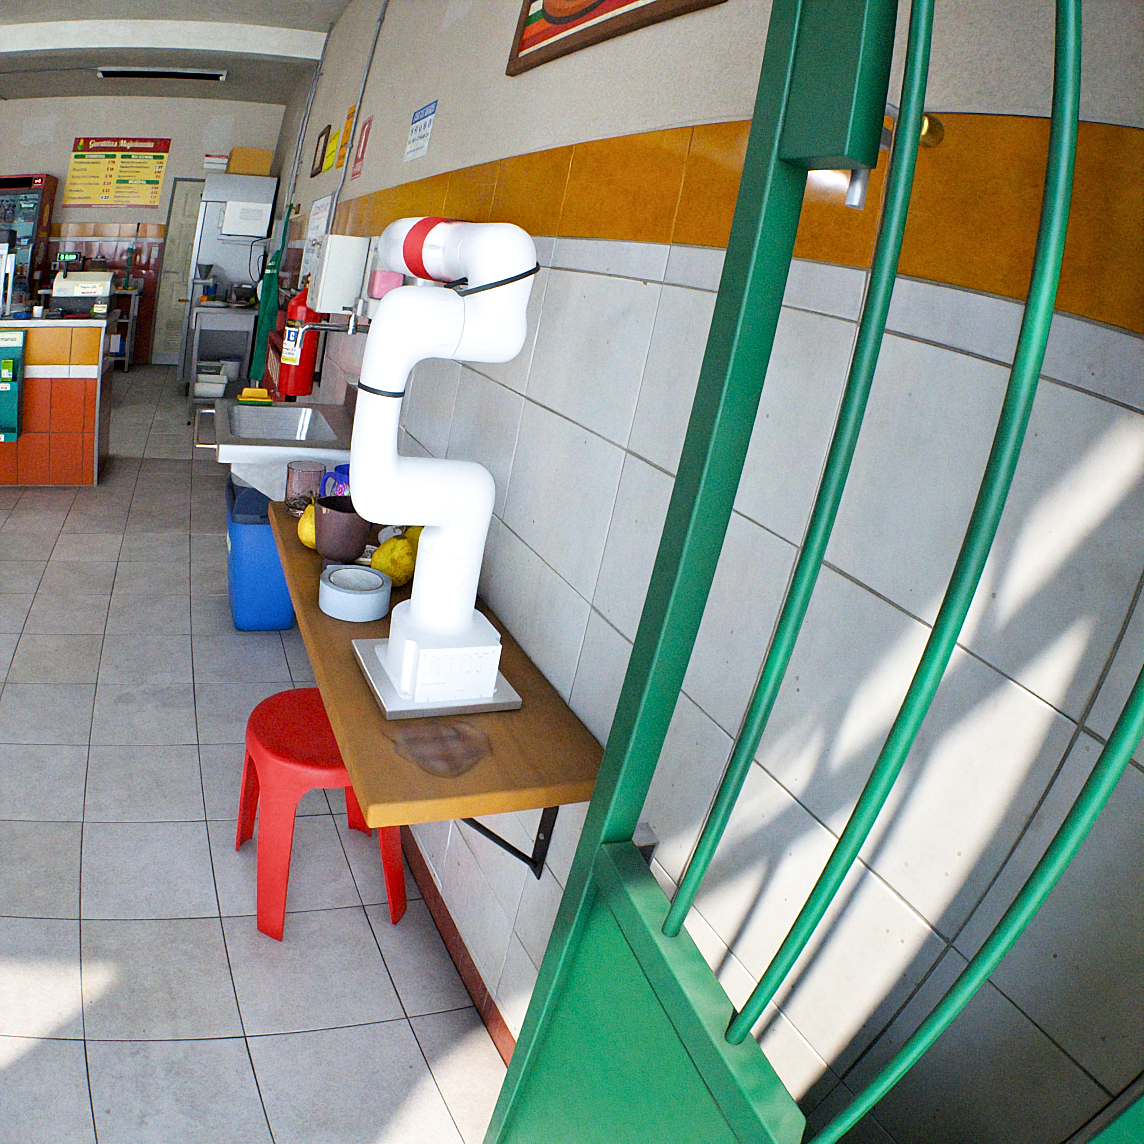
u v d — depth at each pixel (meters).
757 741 0.432
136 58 4.435
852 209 0.569
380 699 0.909
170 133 6.225
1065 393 0.410
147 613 2.529
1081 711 0.400
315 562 1.285
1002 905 0.435
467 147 1.442
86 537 3.000
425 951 1.465
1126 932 0.338
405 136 1.915
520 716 0.963
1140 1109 0.143
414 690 0.911
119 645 2.287
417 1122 1.053
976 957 0.251
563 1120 0.630
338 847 1.711
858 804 0.337
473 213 1.369
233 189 5.379
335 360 2.527
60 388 3.297
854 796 0.579
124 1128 0.846
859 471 0.585
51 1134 0.763
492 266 0.787
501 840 1.034
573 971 0.640
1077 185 0.373
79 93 5.411
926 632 0.523
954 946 0.466
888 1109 0.484
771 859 0.662
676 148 0.790
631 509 0.888
